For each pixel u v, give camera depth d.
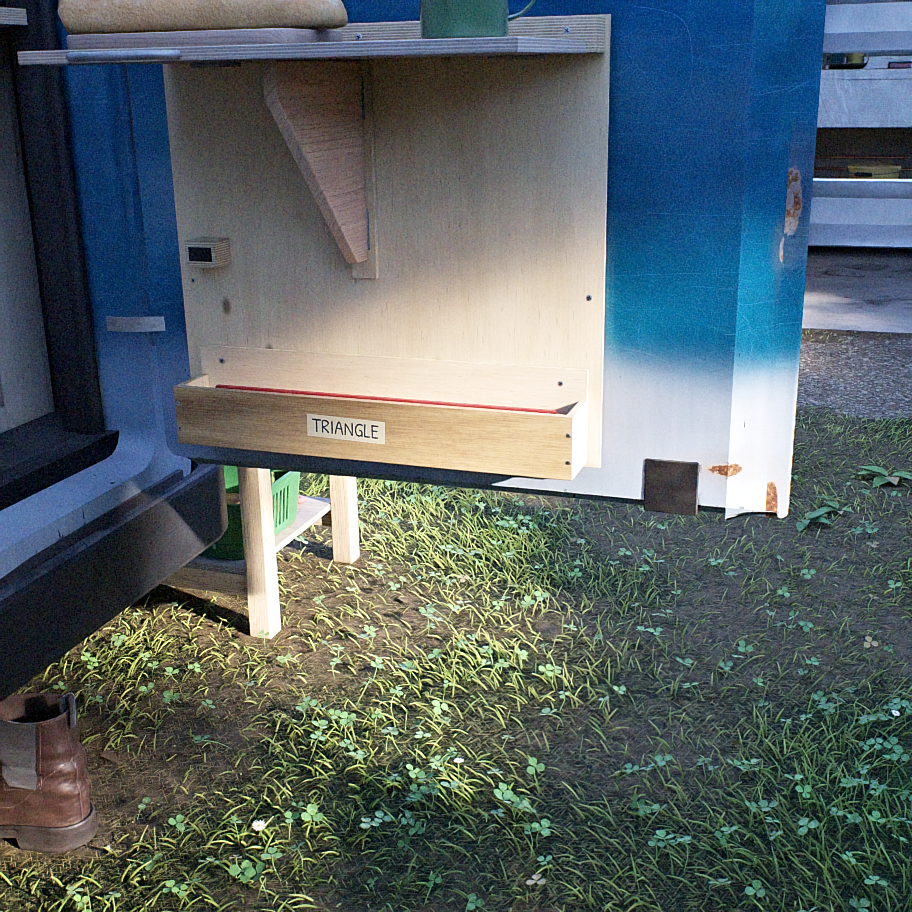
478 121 1.220
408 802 1.530
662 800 1.536
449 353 1.310
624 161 1.206
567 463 1.226
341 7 1.084
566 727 1.712
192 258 1.343
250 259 1.358
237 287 1.375
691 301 1.227
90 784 1.595
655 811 1.513
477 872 1.404
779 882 1.377
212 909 1.350
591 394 1.268
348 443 1.307
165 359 1.457
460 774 1.602
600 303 1.235
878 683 1.817
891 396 3.402
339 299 1.335
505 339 1.282
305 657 1.934
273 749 1.670
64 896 1.376
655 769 1.604
